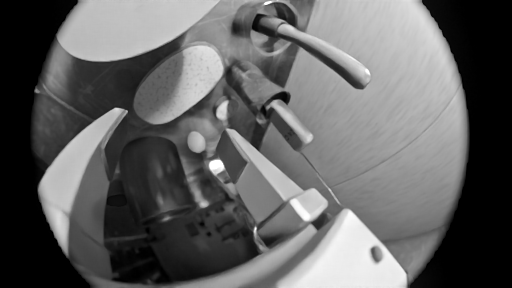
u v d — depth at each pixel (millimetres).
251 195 57
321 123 259
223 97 276
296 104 300
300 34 115
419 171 79
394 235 110
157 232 1995
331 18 128
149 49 64
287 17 148
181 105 199
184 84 172
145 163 192
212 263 2130
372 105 146
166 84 153
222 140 81
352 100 177
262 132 449
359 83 86
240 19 135
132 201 151
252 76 200
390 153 135
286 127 198
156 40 62
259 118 231
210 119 316
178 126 267
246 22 128
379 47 92
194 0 52
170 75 146
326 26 145
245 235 2585
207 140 374
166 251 2030
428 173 59
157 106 169
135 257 1168
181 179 238
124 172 173
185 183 245
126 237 989
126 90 133
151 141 226
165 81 148
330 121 236
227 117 322
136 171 177
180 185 223
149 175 185
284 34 129
